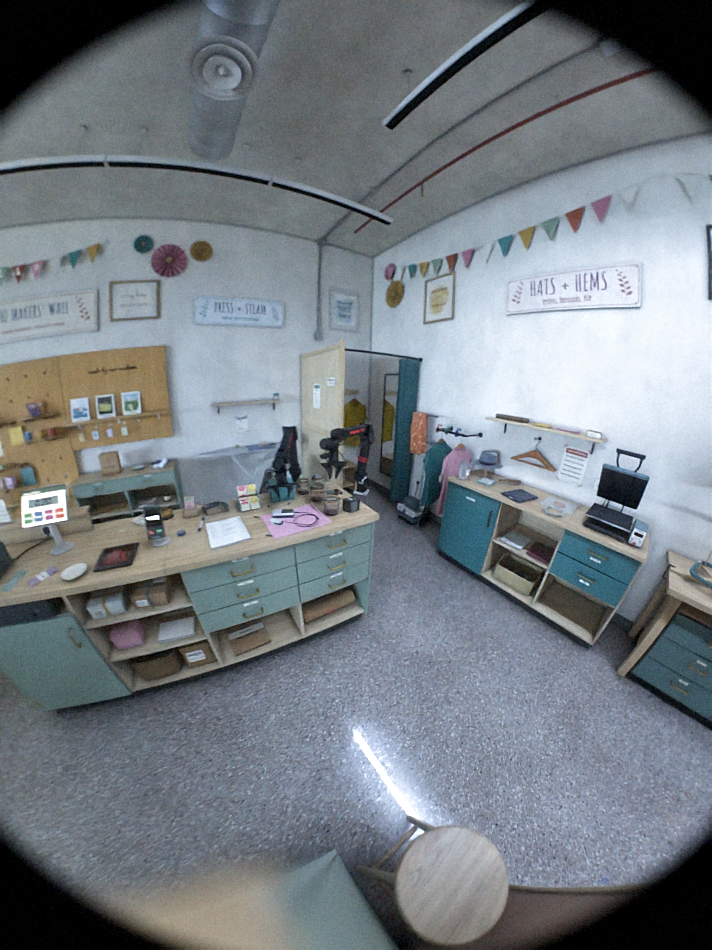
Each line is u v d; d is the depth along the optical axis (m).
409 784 0.763
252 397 3.098
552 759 0.744
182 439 2.785
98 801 0.445
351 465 3.897
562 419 1.749
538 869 0.327
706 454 0.903
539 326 1.732
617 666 1.117
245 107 0.819
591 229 1.131
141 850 0.344
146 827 0.435
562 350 1.627
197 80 0.403
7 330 1.320
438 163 1.367
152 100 0.573
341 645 1.548
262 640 1.418
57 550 0.843
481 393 2.368
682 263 0.743
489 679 1.254
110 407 2.175
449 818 0.603
